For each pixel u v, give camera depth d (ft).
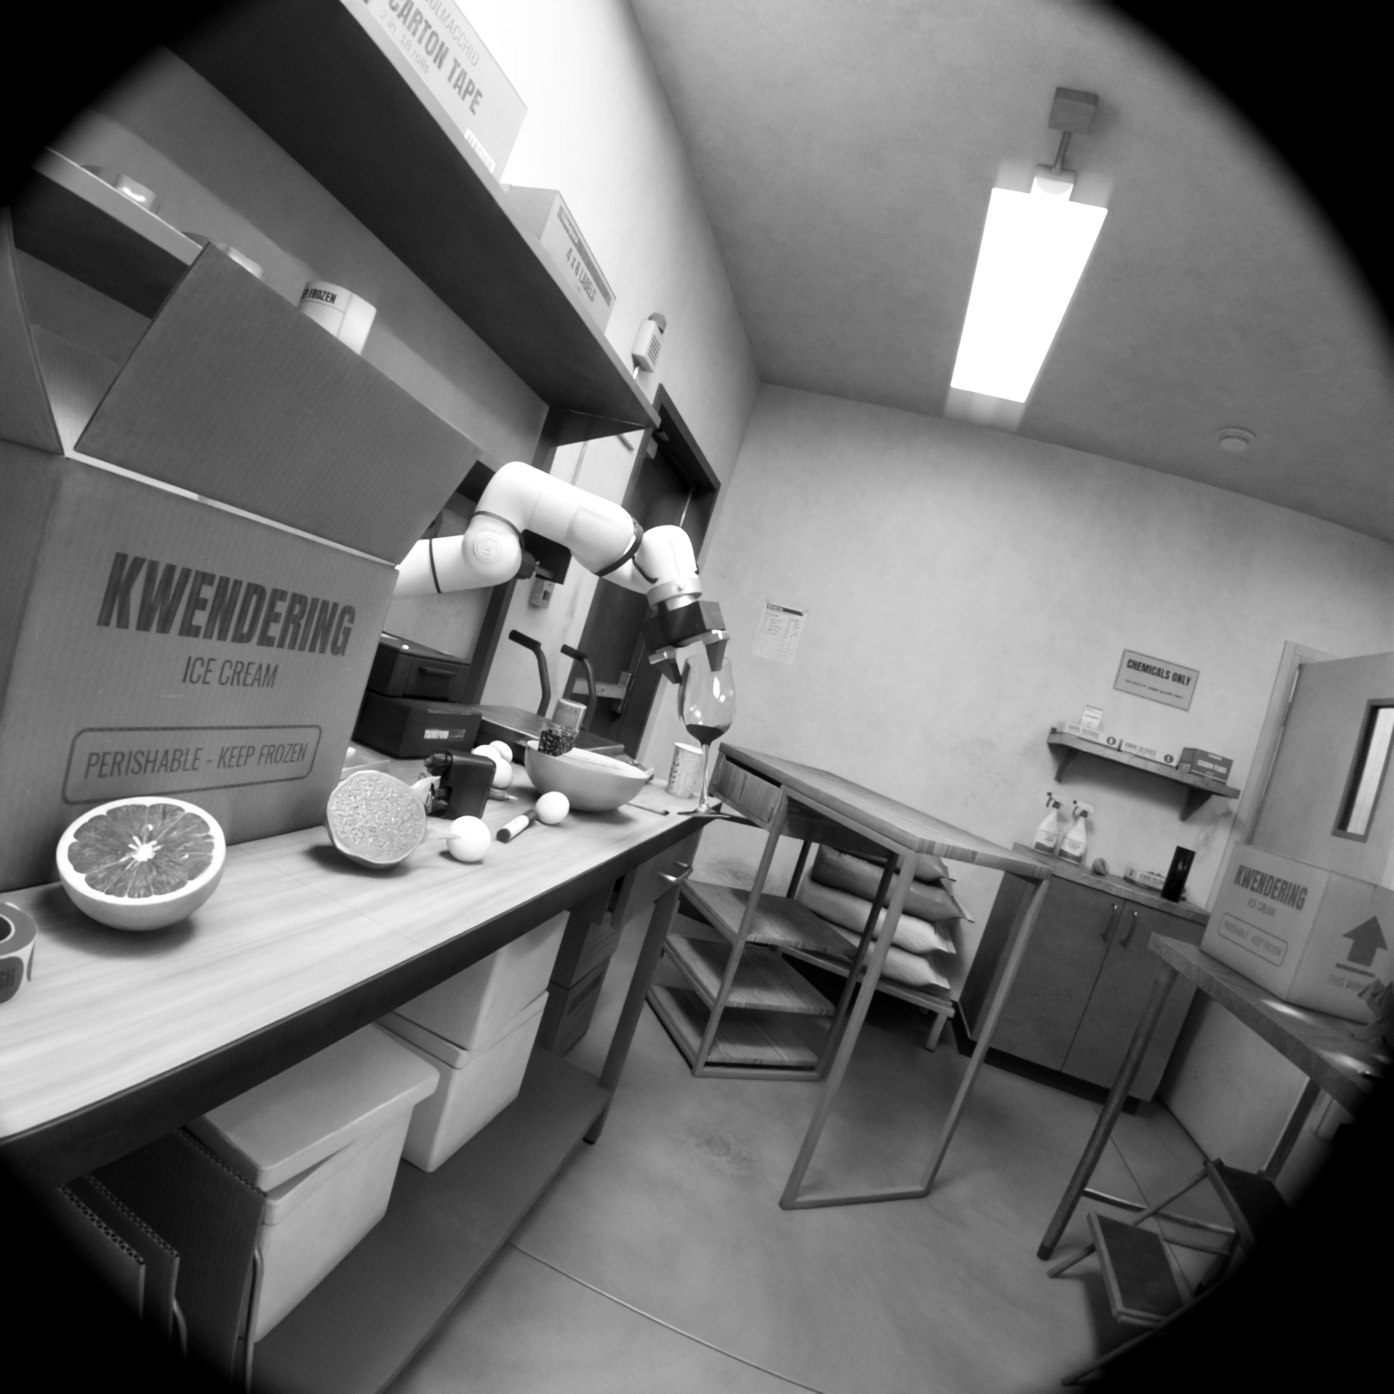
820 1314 4.369
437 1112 4.031
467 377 5.009
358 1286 3.113
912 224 6.948
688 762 5.100
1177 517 10.111
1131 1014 8.670
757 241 8.124
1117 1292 4.100
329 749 2.307
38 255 2.194
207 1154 1.960
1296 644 9.519
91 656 1.403
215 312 1.290
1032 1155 7.180
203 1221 1.931
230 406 1.465
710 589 12.079
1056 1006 8.945
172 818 1.521
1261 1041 7.750
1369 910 4.045
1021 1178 6.671
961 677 10.892
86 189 1.663
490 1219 3.852
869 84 5.348
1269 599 9.678
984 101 5.110
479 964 4.030
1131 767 10.091
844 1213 5.535
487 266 3.786
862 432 11.513
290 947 1.573
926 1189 6.000
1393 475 7.500
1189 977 4.718
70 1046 1.009
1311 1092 4.879
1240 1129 7.438
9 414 1.223
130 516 1.396
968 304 7.982
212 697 1.770
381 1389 2.625
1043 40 4.306
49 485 1.231
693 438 9.644
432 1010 4.092
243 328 1.365
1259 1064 7.610
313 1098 3.006
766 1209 5.354
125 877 1.340
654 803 4.631
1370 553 9.240
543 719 5.433
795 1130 6.604
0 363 1.152
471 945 2.014
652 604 3.240
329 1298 2.983
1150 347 7.452
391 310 4.141
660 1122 6.144
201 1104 1.138
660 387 8.124
